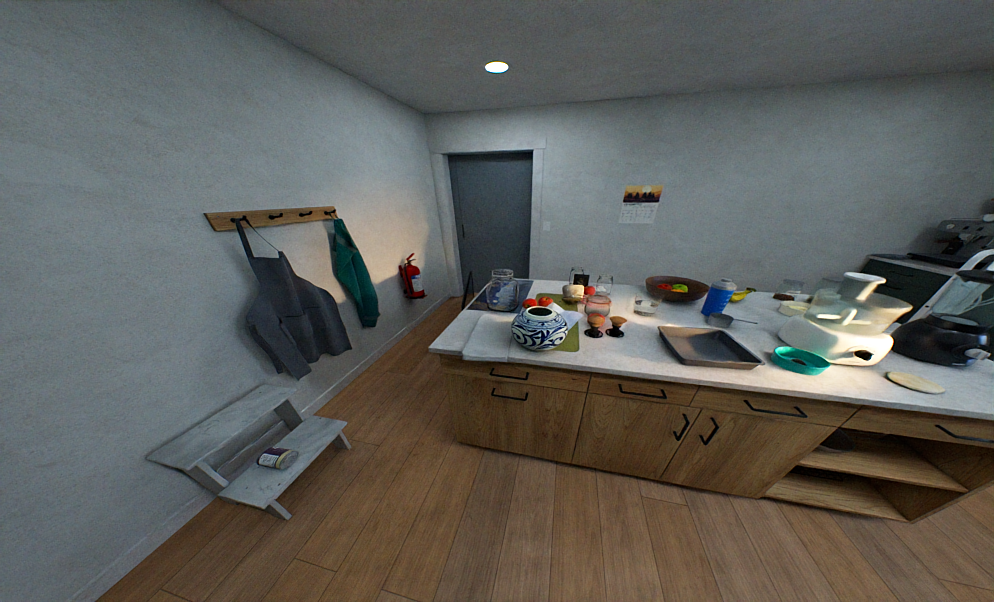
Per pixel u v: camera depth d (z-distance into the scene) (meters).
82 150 0.759
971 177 1.869
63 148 0.730
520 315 0.894
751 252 2.412
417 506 1.110
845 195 2.064
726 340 0.934
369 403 1.662
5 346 0.682
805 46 1.336
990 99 1.671
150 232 0.898
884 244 2.174
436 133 2.443
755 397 0.795
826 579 0.889
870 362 0.799
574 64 1.496
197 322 1.040
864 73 1.654
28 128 0.681
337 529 1.037
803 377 0.777
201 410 1.081
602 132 2.178
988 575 0.894
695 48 1.343
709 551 0.961
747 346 0.935
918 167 1.898
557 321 0.854
